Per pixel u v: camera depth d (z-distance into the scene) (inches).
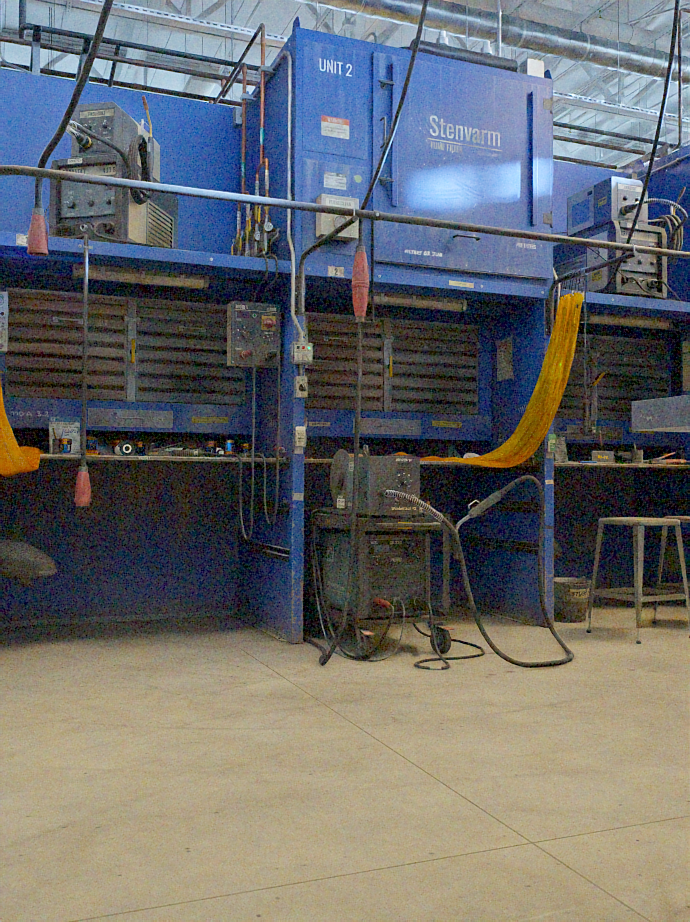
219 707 122.27
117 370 180.99
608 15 395.88
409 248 180.58
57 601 192.55
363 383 201.29
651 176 246.14
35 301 175.33
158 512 201.07
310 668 148.29
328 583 175.80
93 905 64.95
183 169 206.29
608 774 94.93
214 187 208.94
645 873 70.81
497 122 189.05
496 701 126.51
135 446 163.93
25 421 173.51
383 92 179.21
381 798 87.33
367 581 159.12
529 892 67.40
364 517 160.49
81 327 179.13
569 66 444.41
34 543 191.07
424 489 226.23
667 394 233.45
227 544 206.84
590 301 197.72
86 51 199.34
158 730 110.79
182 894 66.76
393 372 204.16
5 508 189.06
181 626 190.69
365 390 201.42
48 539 192.15
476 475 219.47
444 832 78.90
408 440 213.75
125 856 73.48
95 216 166.24
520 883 68.91
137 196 163.75
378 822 81.14
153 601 200.20
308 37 174.20
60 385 178.27
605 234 206.56
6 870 70.71
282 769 95.99
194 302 186.58
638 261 206.76
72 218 167.24
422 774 94.60
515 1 329.10
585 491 244.65
